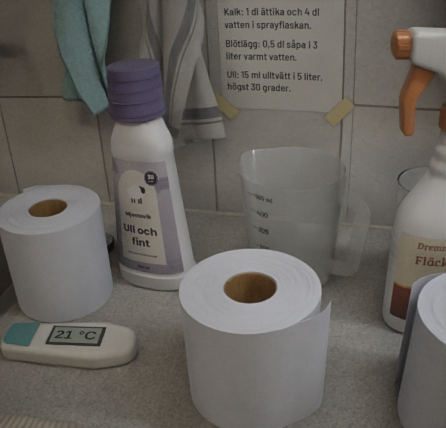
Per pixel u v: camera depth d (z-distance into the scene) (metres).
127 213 0.514
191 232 0.646
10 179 0.755
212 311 0.355
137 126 0.467
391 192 0.606
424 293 0.356
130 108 0.454
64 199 0.513
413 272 0.431
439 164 0.398
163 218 0.505
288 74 0.574
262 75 0.582
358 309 0.501
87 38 0.561
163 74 0.570
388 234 0.617
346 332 0.473
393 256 0.444
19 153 0.727
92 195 0.519
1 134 0.720
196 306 0.361
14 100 0.687
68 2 0.537
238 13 0.556
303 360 0.358
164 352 0.464
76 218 0.479
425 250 0.417
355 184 0.614
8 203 0.510
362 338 0.464
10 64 0.663
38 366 0.453
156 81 0.456
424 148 0.570
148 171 0.485
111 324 0.472
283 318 0.344
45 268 0.473
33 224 0.472
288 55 0.563
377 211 0.622
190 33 0.544
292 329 0.340
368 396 0.404
